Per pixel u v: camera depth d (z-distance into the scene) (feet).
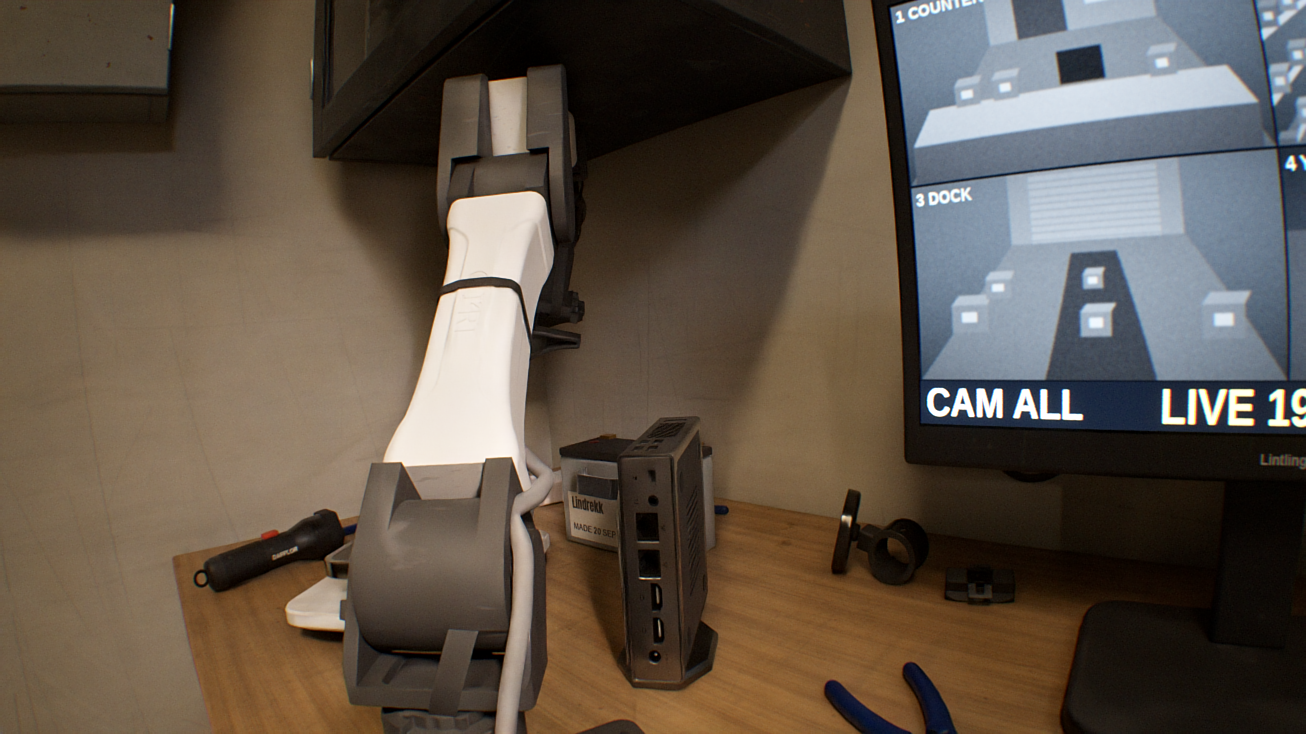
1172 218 0.860
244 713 1.105
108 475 1.961
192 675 2.140
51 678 1.735
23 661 1.665
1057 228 1.006
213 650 1.360
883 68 1.207
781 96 2.201
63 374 1.846
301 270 2.524
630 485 1.197
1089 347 0.985
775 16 1.654
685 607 1.241
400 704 0.754
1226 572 0.891
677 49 1.749
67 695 1.771
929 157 1.162
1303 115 0.675
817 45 1.813
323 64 2.289
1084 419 0.998
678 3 1.460
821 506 2.236
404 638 0.791
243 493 2.344
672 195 2.643
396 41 1.713
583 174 2.182
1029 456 1.079
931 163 1.161
